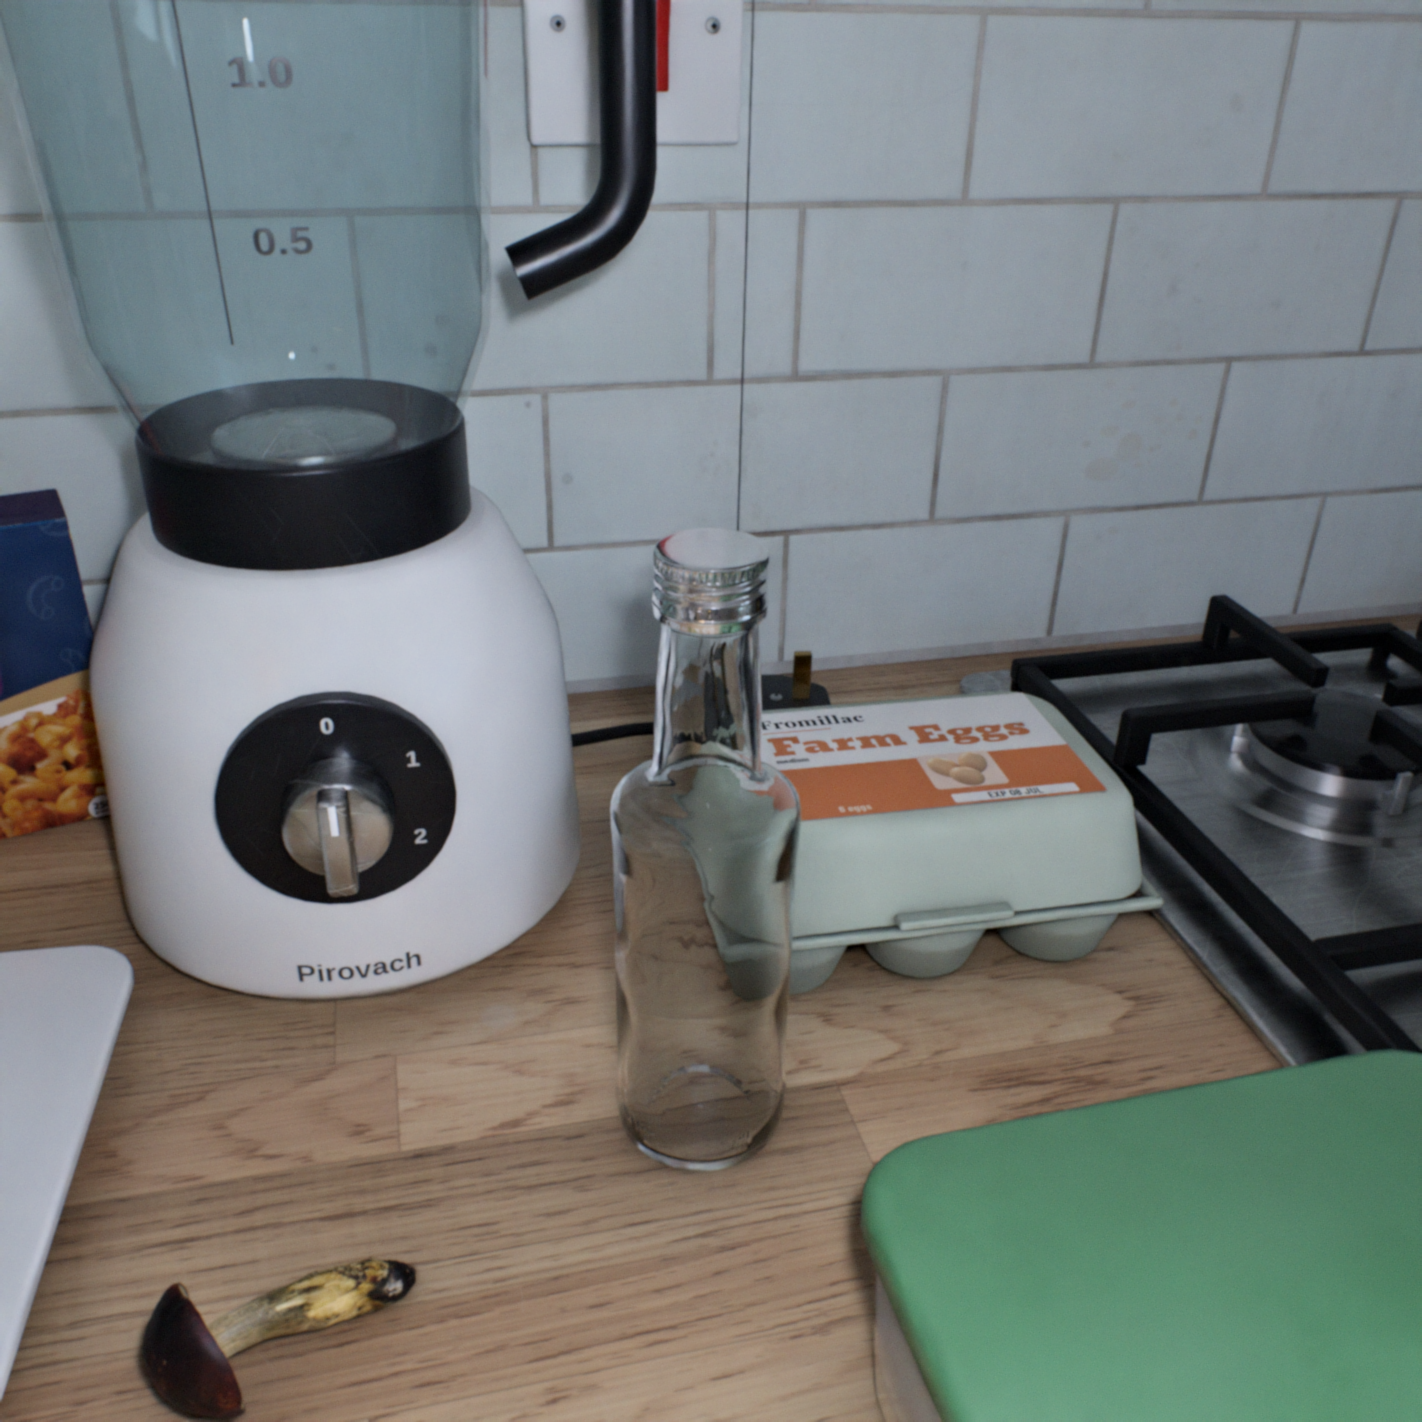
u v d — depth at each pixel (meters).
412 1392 0.329
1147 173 0.601
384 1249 0.366
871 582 0.669
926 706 0.500
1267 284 0.642
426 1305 0.351
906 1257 0.284
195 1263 0.361
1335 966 0.445
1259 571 0.723
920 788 0.449
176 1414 0.323
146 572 0.408
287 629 0.395
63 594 0.505
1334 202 0.630
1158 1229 0.291
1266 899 0.477
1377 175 0.628
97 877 0.514
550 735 0.461
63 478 0.554
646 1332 0.345
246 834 0.404
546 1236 0.371
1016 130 0.578
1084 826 0.443
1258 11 0.578
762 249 0.577
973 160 0.580
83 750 0.535
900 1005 0.458
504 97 0.525
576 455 0.602
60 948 0.449
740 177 0.560
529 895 0.466
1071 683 0.661
